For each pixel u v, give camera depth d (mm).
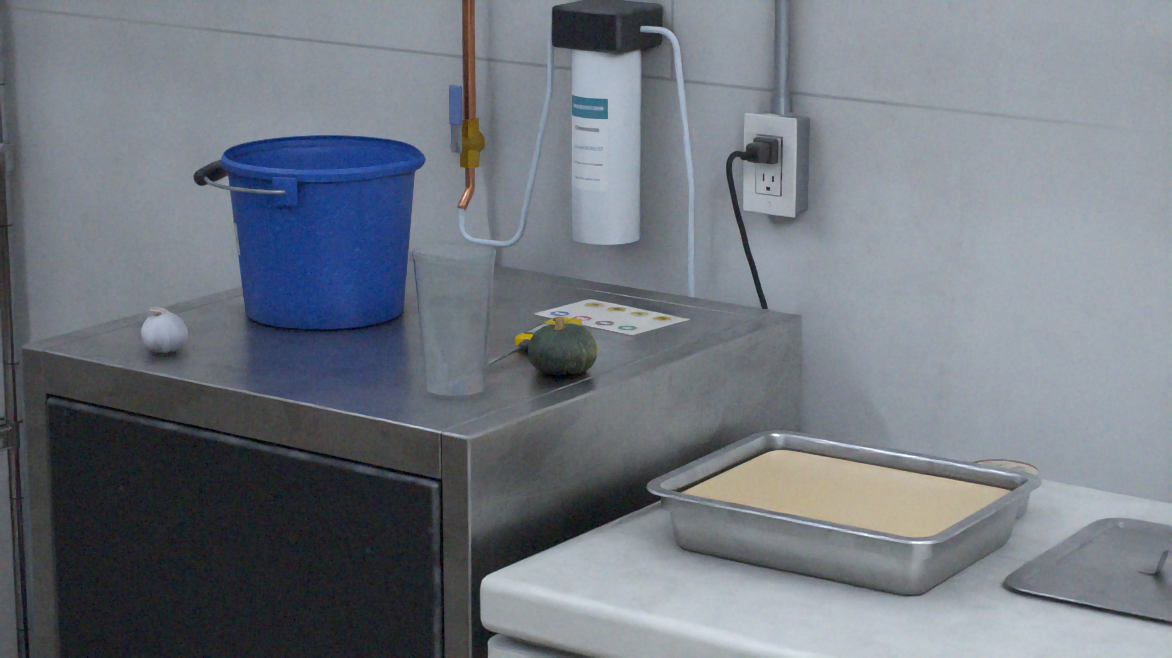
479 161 3482
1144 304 3012
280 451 2846
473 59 3441
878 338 3217
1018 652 2468
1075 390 3082
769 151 3189
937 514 2695
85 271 3967
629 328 3116
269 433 2854
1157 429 3033
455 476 2718
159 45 3794
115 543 3017
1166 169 2966
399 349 3030
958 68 3087
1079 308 3059
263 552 2888
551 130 3433
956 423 3179
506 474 2759
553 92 3420
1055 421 3104
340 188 3060
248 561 2903
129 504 2992
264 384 2888
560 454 2831
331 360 2983
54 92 3932
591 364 2918
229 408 2881
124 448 2979
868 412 3245
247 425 2870
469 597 2740
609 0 3322
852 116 3179
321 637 2863
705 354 3028
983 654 2463
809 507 2716
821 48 3185
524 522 2796
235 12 3701
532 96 3440
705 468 2806
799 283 3266
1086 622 2543
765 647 2491
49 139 3957
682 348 3035
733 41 3252
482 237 3531
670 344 3052
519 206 3486
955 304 3149
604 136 3282
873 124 3165
